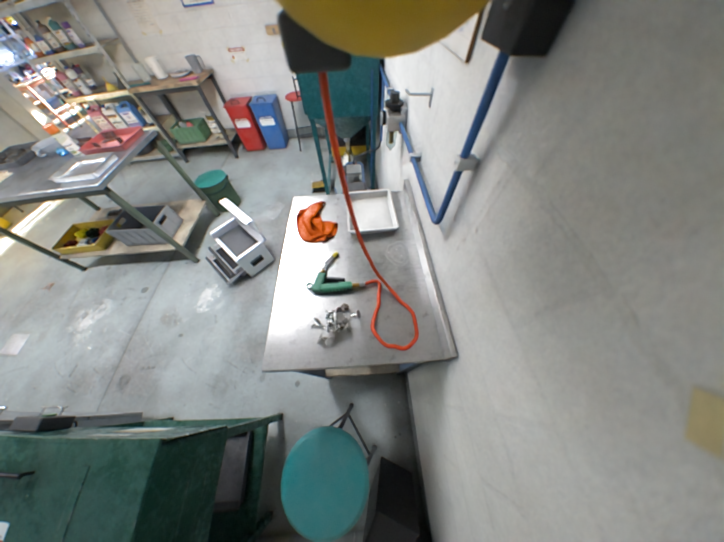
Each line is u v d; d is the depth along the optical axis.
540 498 0.275
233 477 0.944
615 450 0.184
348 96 1.425
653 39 0.138
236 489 0.921
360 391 1.307
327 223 0.843
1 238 2.164
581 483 0.217
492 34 0.246
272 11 1.980
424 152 0.676
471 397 0.465
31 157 1.339
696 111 0.123
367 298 0.676
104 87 2.254
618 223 0.175
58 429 0.674
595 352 0.201
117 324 1.578
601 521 0.194
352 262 0.753
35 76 3.211
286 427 1.214
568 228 0.222
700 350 0.130
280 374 1.370
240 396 1.304
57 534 0.387
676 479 0.141
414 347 0.591
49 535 0.386
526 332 0.292
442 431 0.673
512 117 0.288
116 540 0.389
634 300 0.167
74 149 1.288
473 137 0.339
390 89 1.058
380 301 0.658
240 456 0.986
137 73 2.275
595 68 0.179
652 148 0.148
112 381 1.357
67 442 0.478
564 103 0.212
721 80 0.110
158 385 1.342
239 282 1.757
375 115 1.540
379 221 0.855
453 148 0.474
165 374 1.379
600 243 0.191
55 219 2.294
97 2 1.760
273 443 1.173
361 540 0.914
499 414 0.364
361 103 1.467
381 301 0.669
